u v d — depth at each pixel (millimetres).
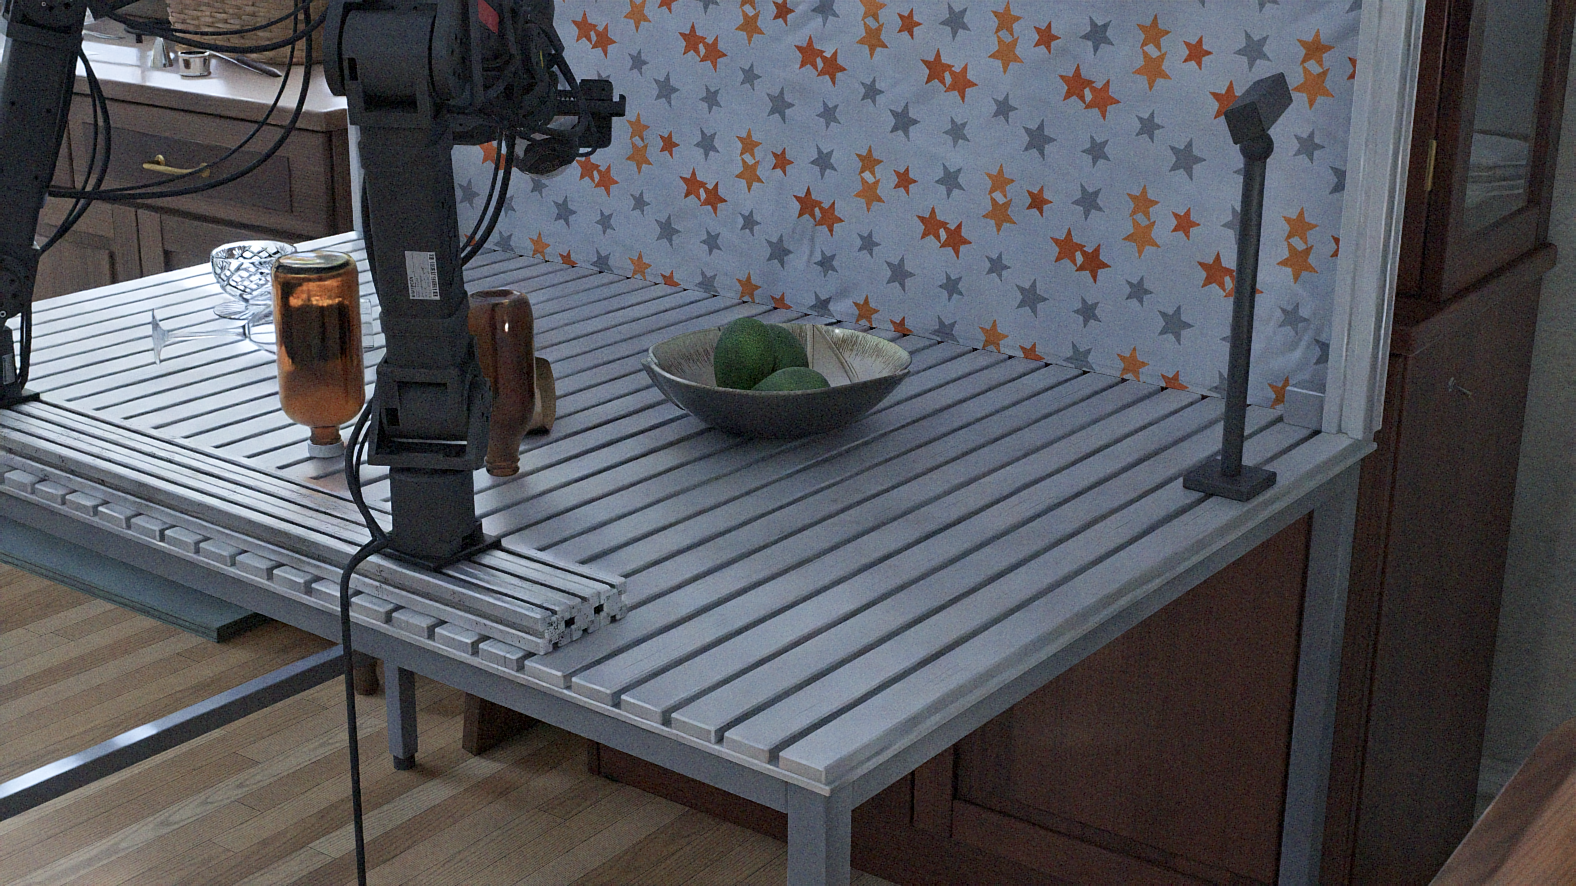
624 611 1497
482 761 2945
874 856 2645
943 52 2122
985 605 1528
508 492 1750
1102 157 2039
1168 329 2042
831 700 1373
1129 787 2360
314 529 1585
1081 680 2362
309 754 2961
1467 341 2207
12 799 2398
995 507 1726
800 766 1292
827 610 1516
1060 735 2399
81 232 3221
